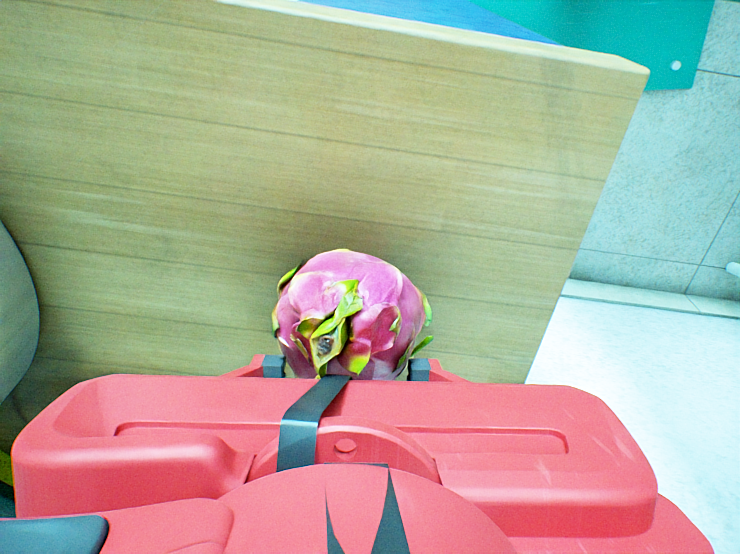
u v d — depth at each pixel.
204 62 0.244
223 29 0.236
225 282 0.306
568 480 0.148
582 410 0.190
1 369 0.282
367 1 0.414
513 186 0.276
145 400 0.182
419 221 0.286
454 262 0.300
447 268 0.302
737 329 1.298
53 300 0.312
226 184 0.275
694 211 1.272
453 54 0.242
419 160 0.268
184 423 0.170
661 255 1.335
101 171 0.271
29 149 0.265
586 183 0.275
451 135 0.262
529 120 0.258
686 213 1.275
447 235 0.291
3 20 0.234
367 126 0.259
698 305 1.352
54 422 0.154
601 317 1.248
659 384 1.061
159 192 0.277
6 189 0.276
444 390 0.201
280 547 0.084
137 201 0.279
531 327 0.324
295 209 0.282
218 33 0.237
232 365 0.338
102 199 0.279
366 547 0.083
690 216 1.279
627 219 1.282
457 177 0.273
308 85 0.249
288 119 0.257
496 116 0.257
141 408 0.177
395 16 0.341
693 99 1.135
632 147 1.189
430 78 0.248
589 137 0.263
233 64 0.244
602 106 0.255
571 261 0.300
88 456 0.135
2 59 0.243
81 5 0.231
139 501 0.137
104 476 0.135
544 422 0.180
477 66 0.245
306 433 0.144
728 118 1.157
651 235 1.305
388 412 0.182
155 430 0.169
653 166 1.213
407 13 0.375
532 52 0.243
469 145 0.264
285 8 0.234
